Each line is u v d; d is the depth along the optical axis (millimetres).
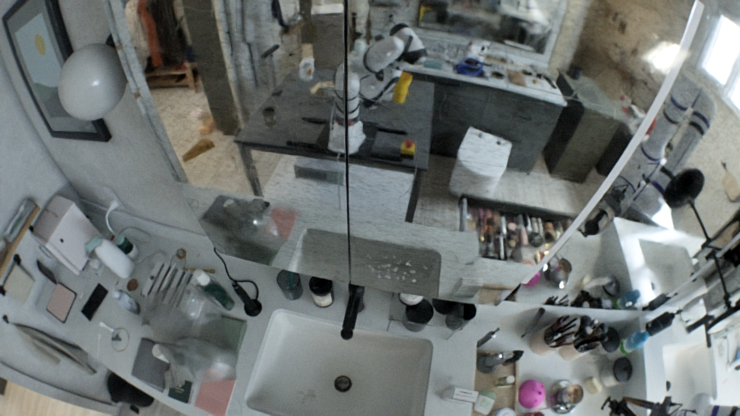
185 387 684
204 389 708
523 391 843
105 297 843
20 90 534
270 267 992
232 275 963
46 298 776
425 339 876
